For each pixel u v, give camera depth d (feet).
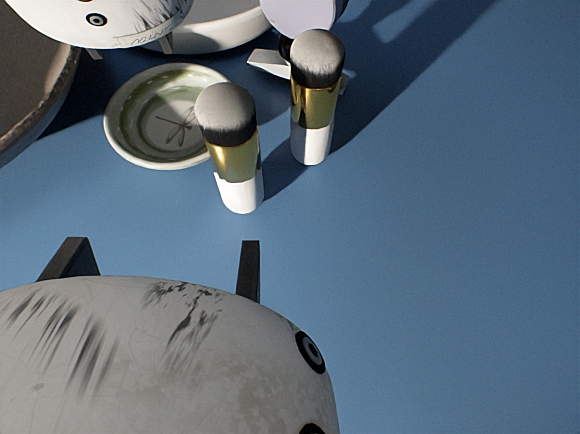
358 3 1.217
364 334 0.771
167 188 0.916
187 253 0.844
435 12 1.201
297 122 0.801
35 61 0.954
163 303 0.192
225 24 0.954
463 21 1.184
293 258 0.841
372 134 0.991
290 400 0.180
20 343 0.165
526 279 0.824
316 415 0.188
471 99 1.046
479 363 0.749
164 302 0.192
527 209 0.899
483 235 0.869
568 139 0.989
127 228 0.869
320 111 0.754
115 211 0.888
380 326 0.779
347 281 0.819
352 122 1.008
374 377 0.737
